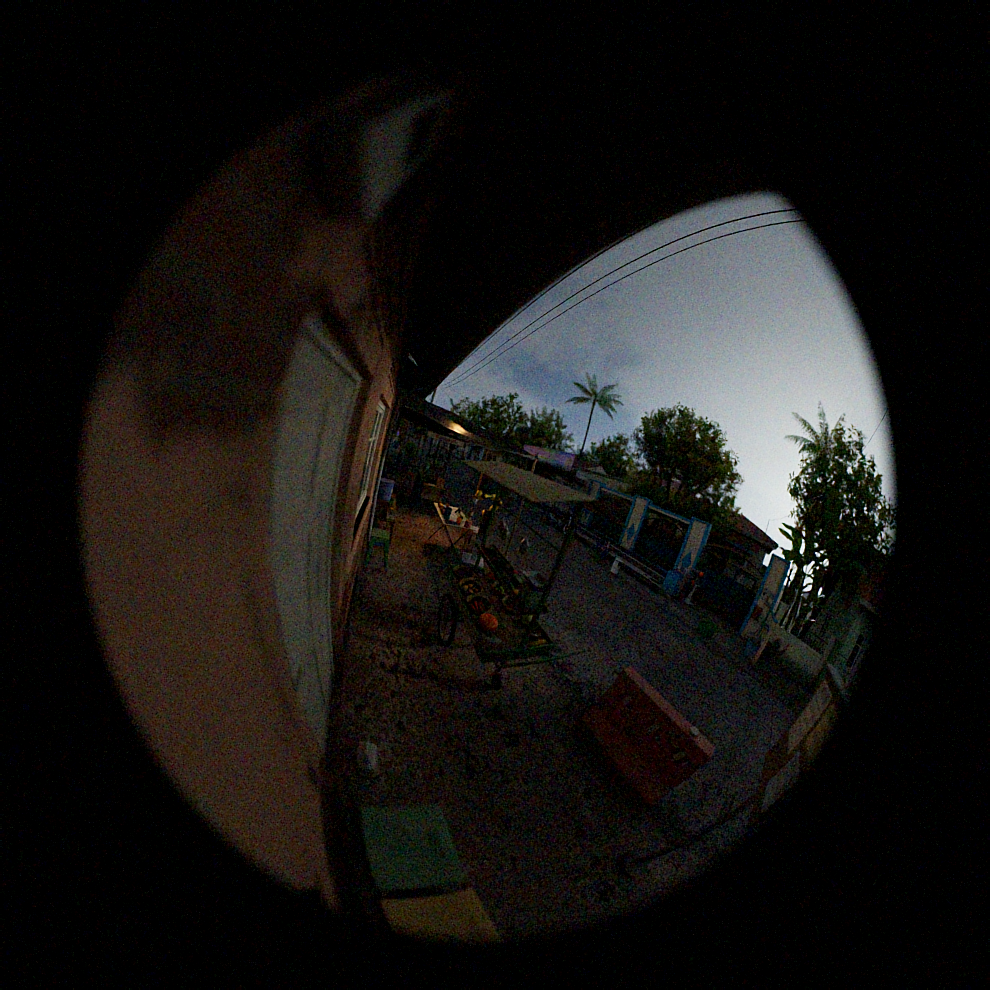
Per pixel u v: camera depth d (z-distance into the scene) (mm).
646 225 211
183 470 89
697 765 529
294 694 375
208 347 80
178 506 85
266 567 300
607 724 1375
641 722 1141
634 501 8923
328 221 140
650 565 7370
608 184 210
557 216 401
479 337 1181
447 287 1174
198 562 116
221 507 161
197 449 105
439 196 483
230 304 82
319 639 961
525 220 483
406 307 1187
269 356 191
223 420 139
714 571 5406
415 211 398
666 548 7296
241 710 134
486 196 463
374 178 95
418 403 3232
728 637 3528
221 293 63
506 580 2067
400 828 300
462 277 997
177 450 76
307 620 779
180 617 73
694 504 7038
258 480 249
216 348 91
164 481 64
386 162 83
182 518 92
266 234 67
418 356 2854
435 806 435
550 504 11625
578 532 10070
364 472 2412
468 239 728
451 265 969
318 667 894
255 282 98
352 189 95
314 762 373
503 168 316
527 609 1744
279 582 474
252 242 59
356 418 1062
